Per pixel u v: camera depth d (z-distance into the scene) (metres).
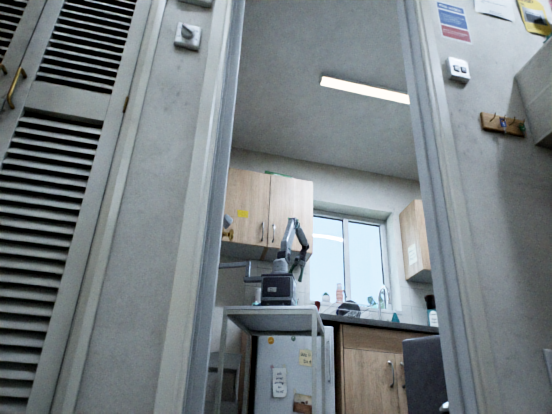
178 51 1.273
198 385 1.009
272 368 2.481
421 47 1.528
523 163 1.397
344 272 3.739
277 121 3.444
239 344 3.088
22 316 0.898
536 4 1.824
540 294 1.190
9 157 1.036
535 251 1.251
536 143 1.436
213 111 1.192
